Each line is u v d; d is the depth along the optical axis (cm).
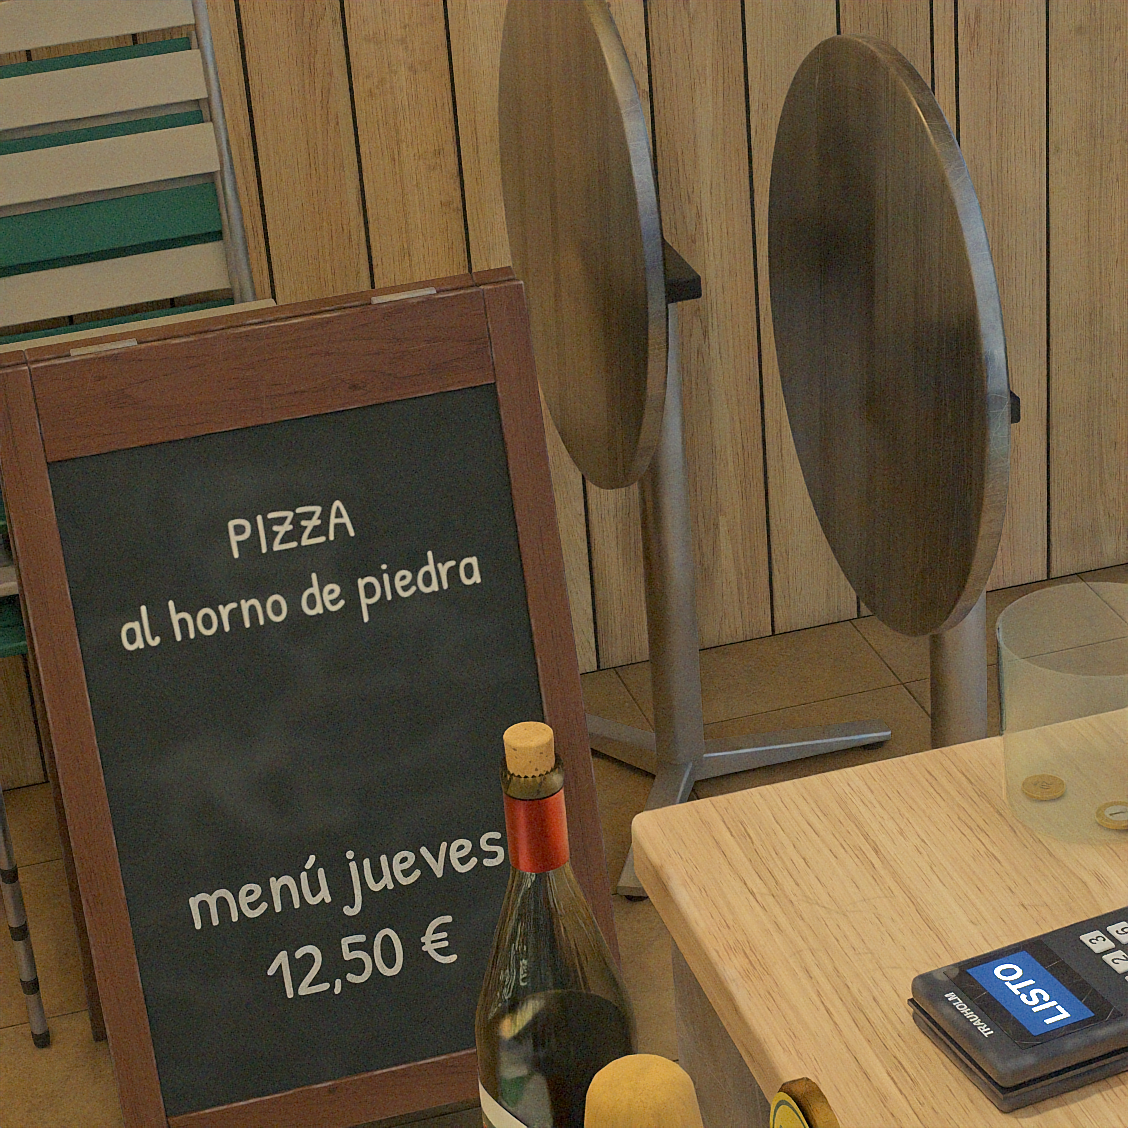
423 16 346.4
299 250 354.3
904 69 273.1
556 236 332.6
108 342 266.5
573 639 279.4
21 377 262.0
